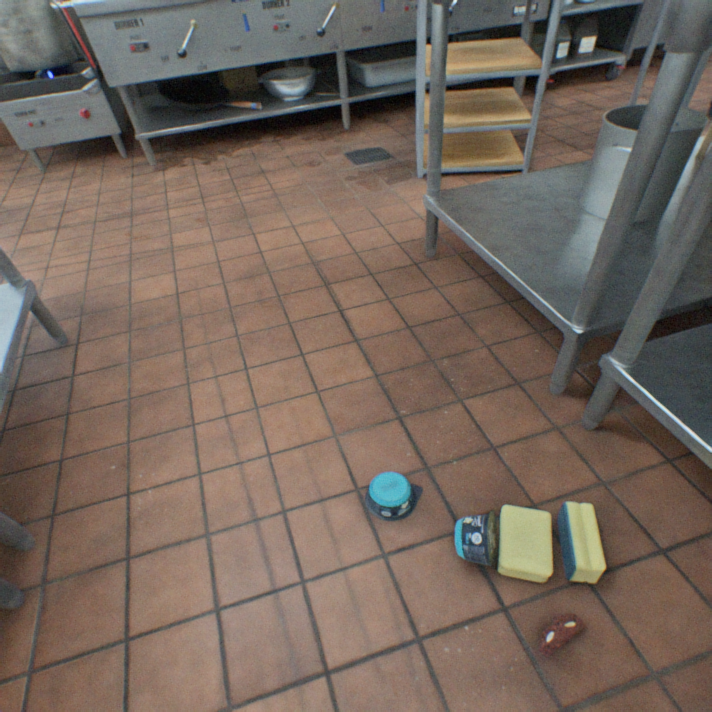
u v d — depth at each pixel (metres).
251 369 1.331
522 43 2.063
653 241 1.215
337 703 0.747
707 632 0.777
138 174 2.520
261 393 1.259
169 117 2.651
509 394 1.186
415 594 0.857
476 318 1.413
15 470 1.137
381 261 1.685
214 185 2.320
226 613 0.859
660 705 0.714
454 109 2.123
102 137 3.068
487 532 0.832
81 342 1.486
